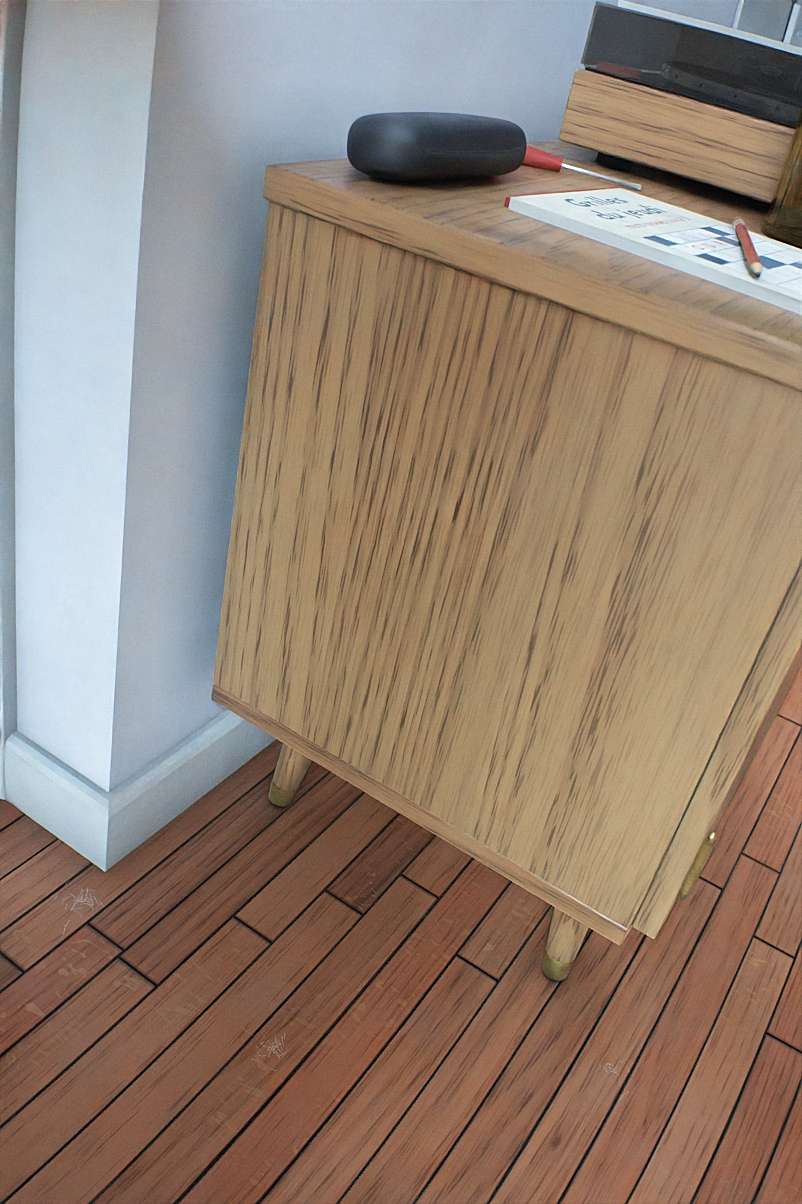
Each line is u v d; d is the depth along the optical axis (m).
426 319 0.609
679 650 0.601
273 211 0.638
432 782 0.746
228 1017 0.753
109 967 0.769
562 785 0.684
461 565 0.661
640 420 0.562
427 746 0.736
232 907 0.837
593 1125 0.731
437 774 0.741
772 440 0.529
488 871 0.923
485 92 0.850
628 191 0.742
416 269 0.601
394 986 0.803
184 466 0.721
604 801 0.670
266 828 0.919
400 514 0.672
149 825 0.873
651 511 0.578
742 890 0.961
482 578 0.656
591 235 0.615
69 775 0.830
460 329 0.600
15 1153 0.634
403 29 0.716
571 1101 0.745
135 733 0.818
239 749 0.957
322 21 0.641
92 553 0.721
